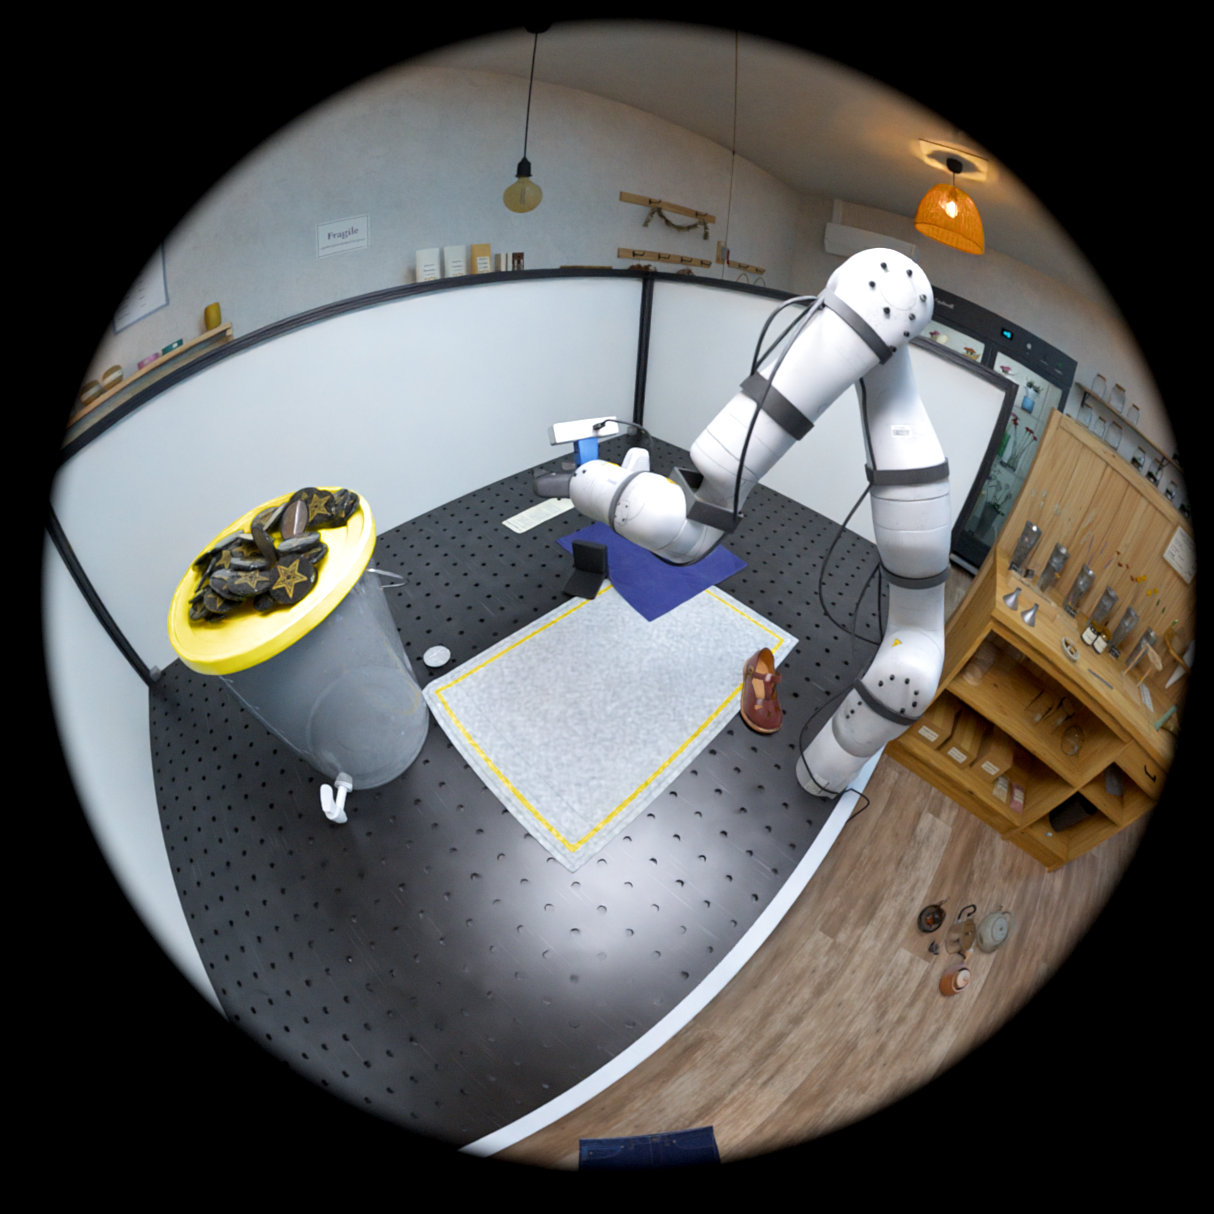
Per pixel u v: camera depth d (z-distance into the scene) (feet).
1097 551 2.863
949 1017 2.063
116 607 1.575
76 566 1.109
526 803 1.944
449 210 3.630
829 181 5.876
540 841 1.804
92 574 1.300
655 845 1.833
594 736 2.255
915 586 1.285
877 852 4.169
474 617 2.859
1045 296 4.599
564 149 3.860
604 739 2.245
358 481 3.099
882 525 1.244
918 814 4.484
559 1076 0.922
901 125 2.087
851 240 7.452
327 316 2.067
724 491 1.250
